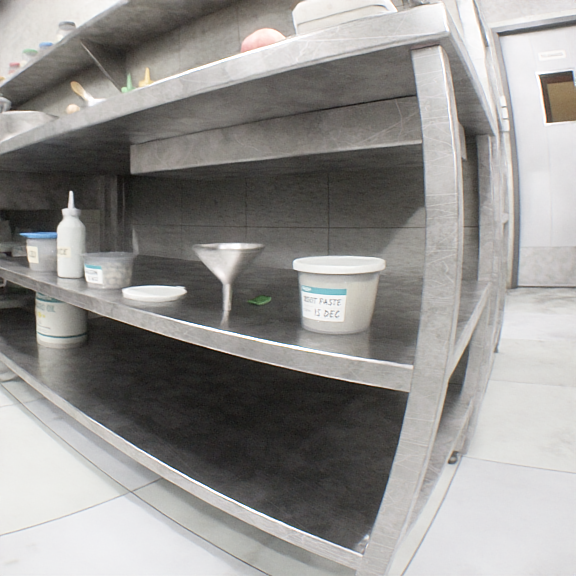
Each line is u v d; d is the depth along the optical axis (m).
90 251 2.072
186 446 0.691
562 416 0.660
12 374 1.519
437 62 0.336
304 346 0.460
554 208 2.124
